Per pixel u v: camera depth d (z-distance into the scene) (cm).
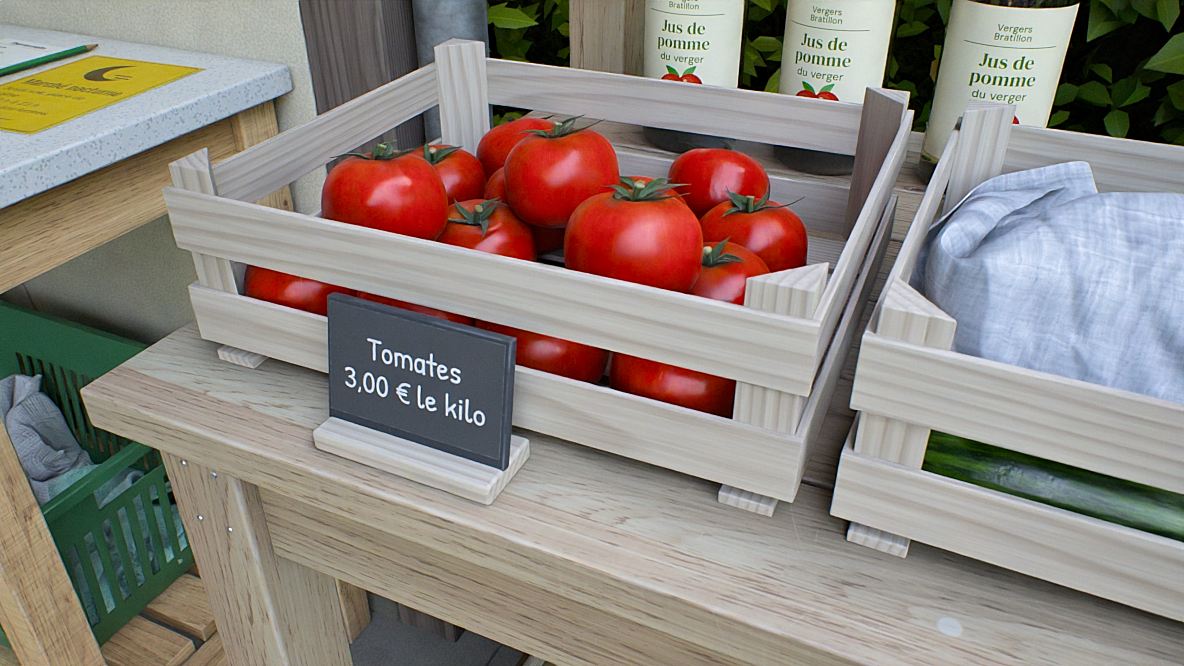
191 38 98.6
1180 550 31.2
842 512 36.8
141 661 105.3
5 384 123.9
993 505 33.5
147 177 85.2
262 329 46.2
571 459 42.0
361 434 41.8
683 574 36.0
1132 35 105.5
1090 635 33.4
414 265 39.8
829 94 67.4
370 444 41.2
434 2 85.6
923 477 34.3
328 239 41.2
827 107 55.8
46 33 105.0
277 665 56.3
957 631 33.6
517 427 44.0
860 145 55.8
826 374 40.1
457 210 51.2
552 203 48.7
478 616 46.6
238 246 43.9
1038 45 60.7
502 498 39.7
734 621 34.3
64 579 84.9
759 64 110.4
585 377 42.5
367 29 88.2
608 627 42.6
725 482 38.6
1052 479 33.4
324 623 58.8
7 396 124.3
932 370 32.0
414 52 93.0
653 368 38.8
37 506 80.6
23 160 70.9
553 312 37.9
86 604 104.6
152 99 83.9
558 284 37.1
